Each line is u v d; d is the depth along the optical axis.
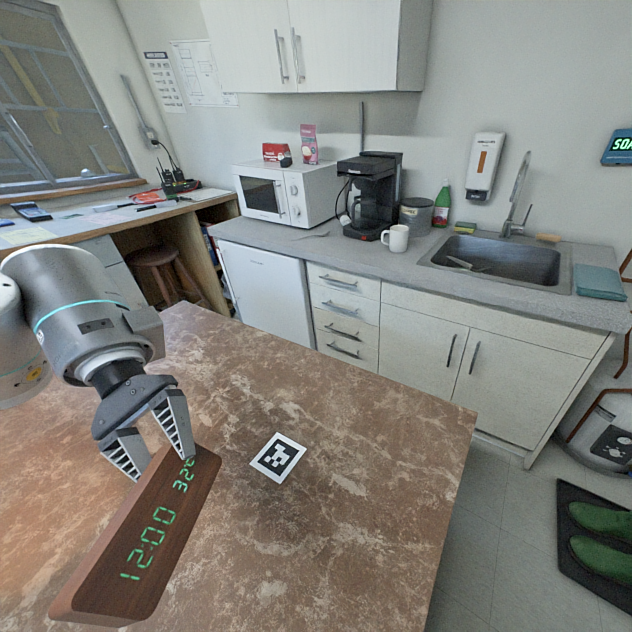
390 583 0.556
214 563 0.585
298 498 0.672
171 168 2.276
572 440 1.477
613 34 1.020
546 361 1.084
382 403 0.879
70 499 0.689
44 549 0.621
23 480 0.729
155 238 2.288
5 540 0.639
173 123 2.126
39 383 0.470
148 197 1.998
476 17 1.137
